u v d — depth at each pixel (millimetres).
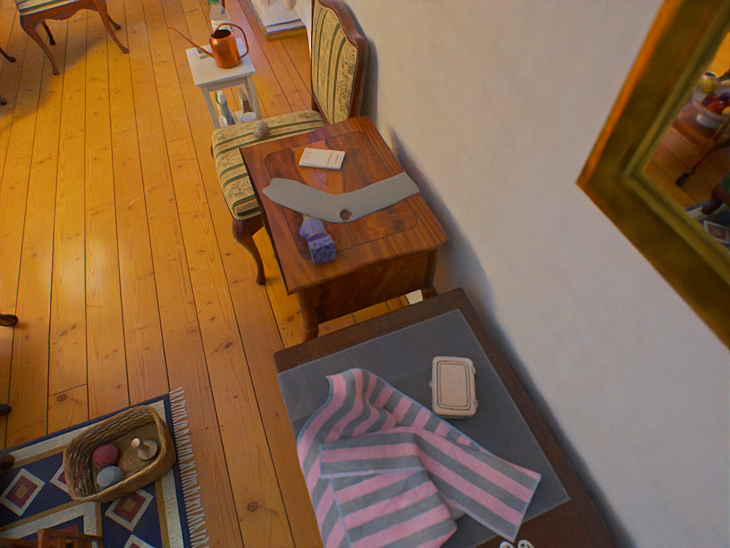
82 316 1734
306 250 990
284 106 2518
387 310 1726
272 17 2856
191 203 2083
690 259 469
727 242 440
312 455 831
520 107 701
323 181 1117
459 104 879
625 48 488
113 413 1498
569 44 563
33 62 2902
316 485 800
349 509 773
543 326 843
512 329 967
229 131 1667
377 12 1115
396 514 767
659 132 475
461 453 817
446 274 1242
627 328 627
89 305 1763
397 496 782
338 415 802
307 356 956
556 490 786
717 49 389
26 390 1556
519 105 702
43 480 1372
